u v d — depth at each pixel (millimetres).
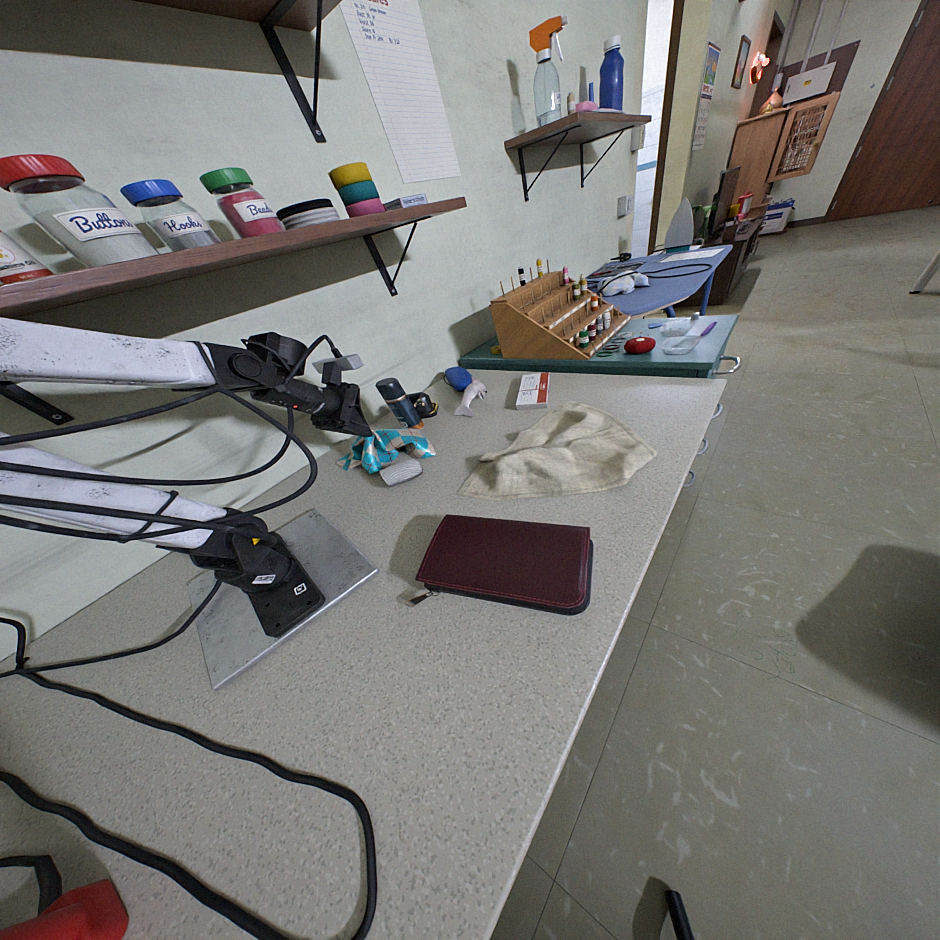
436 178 743
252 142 488
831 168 3905
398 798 250
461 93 727
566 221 1218
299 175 545
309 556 464
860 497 1068
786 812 600
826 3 3166
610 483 457
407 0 588
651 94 2907
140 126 405
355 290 679
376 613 380
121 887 243
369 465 602
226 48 440
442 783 251
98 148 387
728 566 981
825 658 763
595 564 370
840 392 1507
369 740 283
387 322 761
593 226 1392
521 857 215
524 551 365
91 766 314
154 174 425
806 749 657
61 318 404
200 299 498
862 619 807
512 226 994
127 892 240
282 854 239
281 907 219
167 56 405
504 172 900
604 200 1397
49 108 355
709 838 596
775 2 2568
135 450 493
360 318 707
